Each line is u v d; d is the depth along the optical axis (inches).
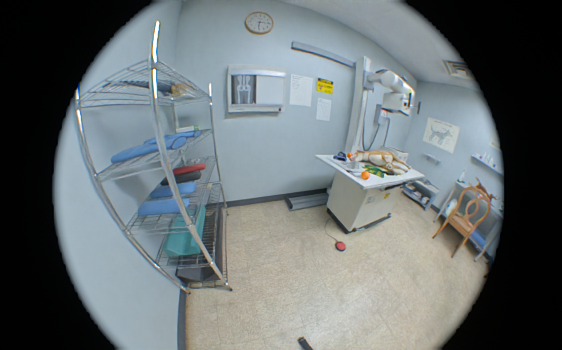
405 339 14.54
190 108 41.79
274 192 75.50
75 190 5.34
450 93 34.55
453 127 42.62
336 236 55.69
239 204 72.62
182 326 20.66
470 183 33.29
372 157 45.36
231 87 40.60
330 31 35.37
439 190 63.86
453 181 50.98
